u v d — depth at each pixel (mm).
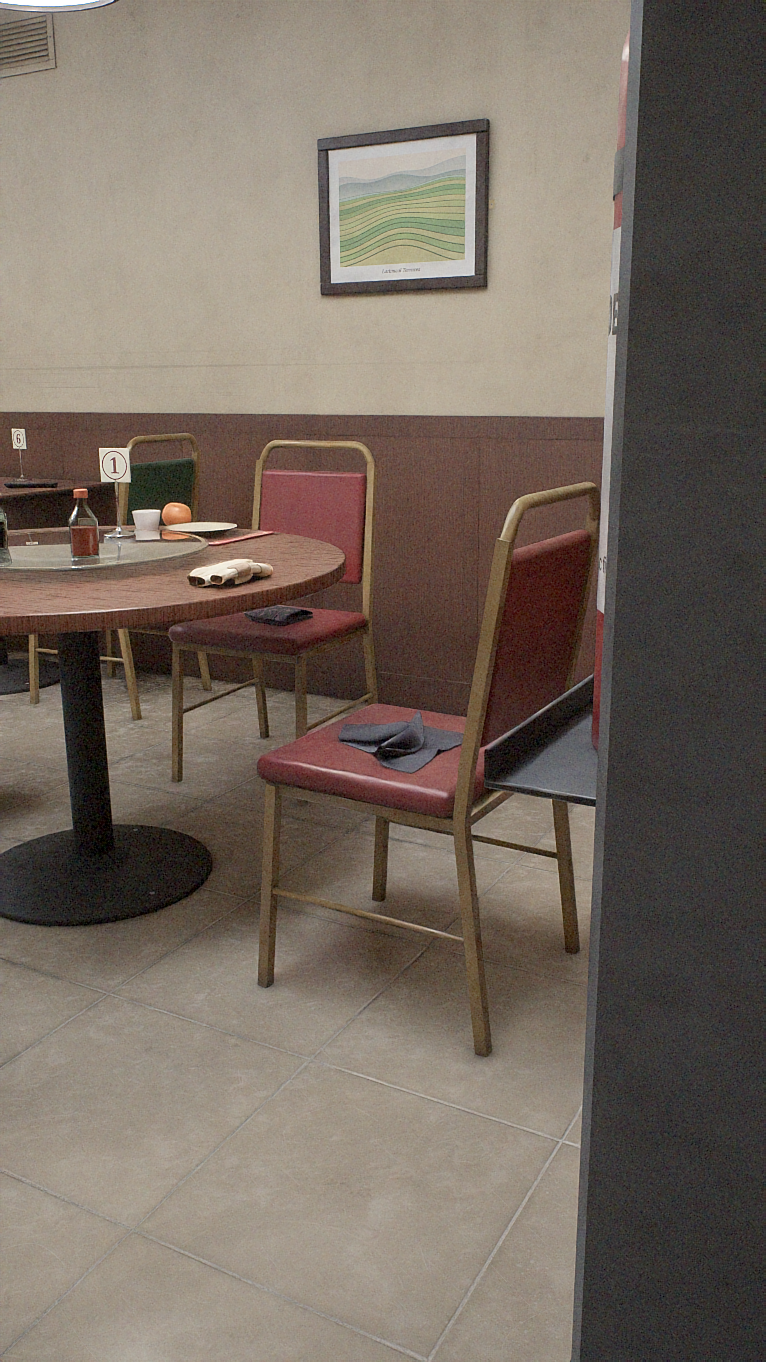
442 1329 1367
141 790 3173
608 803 109
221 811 3013
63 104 4054
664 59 91
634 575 103
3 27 4091
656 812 107
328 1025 2012
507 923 2382
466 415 3585
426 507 3723
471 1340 1351
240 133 3738
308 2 3516
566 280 3332
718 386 95
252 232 3803
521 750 510
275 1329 1369
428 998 2097
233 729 3720
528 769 494
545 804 3044
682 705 103
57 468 4467
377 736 2073
